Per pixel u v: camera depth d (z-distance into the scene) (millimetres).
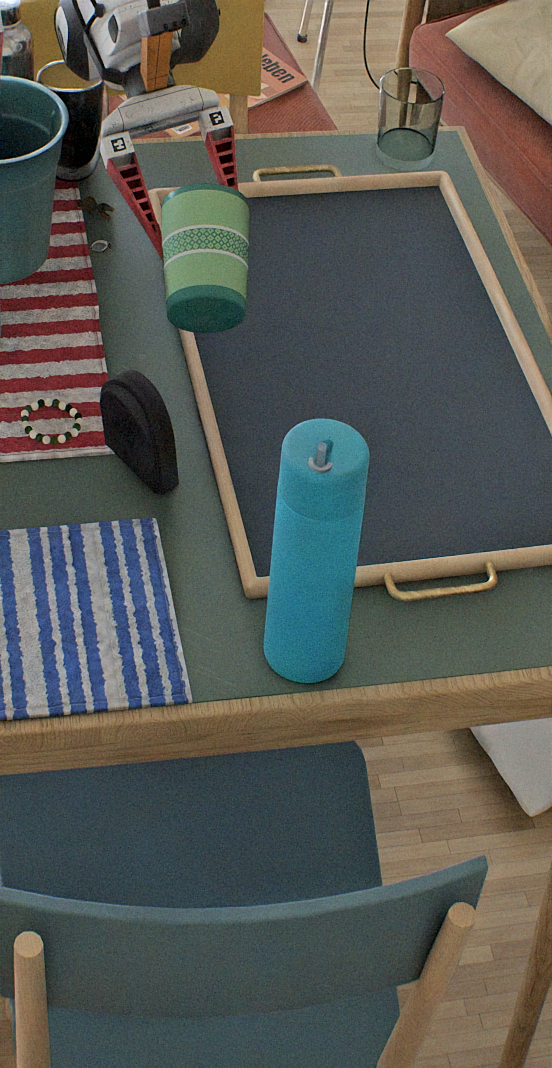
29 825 1778
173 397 1851
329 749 1875
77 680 1562
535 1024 2031
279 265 2018
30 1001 1349
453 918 1333
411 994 1461
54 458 1772
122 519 1717
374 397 1863
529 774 2370
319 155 2197
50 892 1721
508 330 1951
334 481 1444
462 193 2158
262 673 1588
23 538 1684
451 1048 2136
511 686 1601
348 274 2014
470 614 1656
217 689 1571
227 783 1834
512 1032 2047
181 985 1359
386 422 1836
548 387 1903
